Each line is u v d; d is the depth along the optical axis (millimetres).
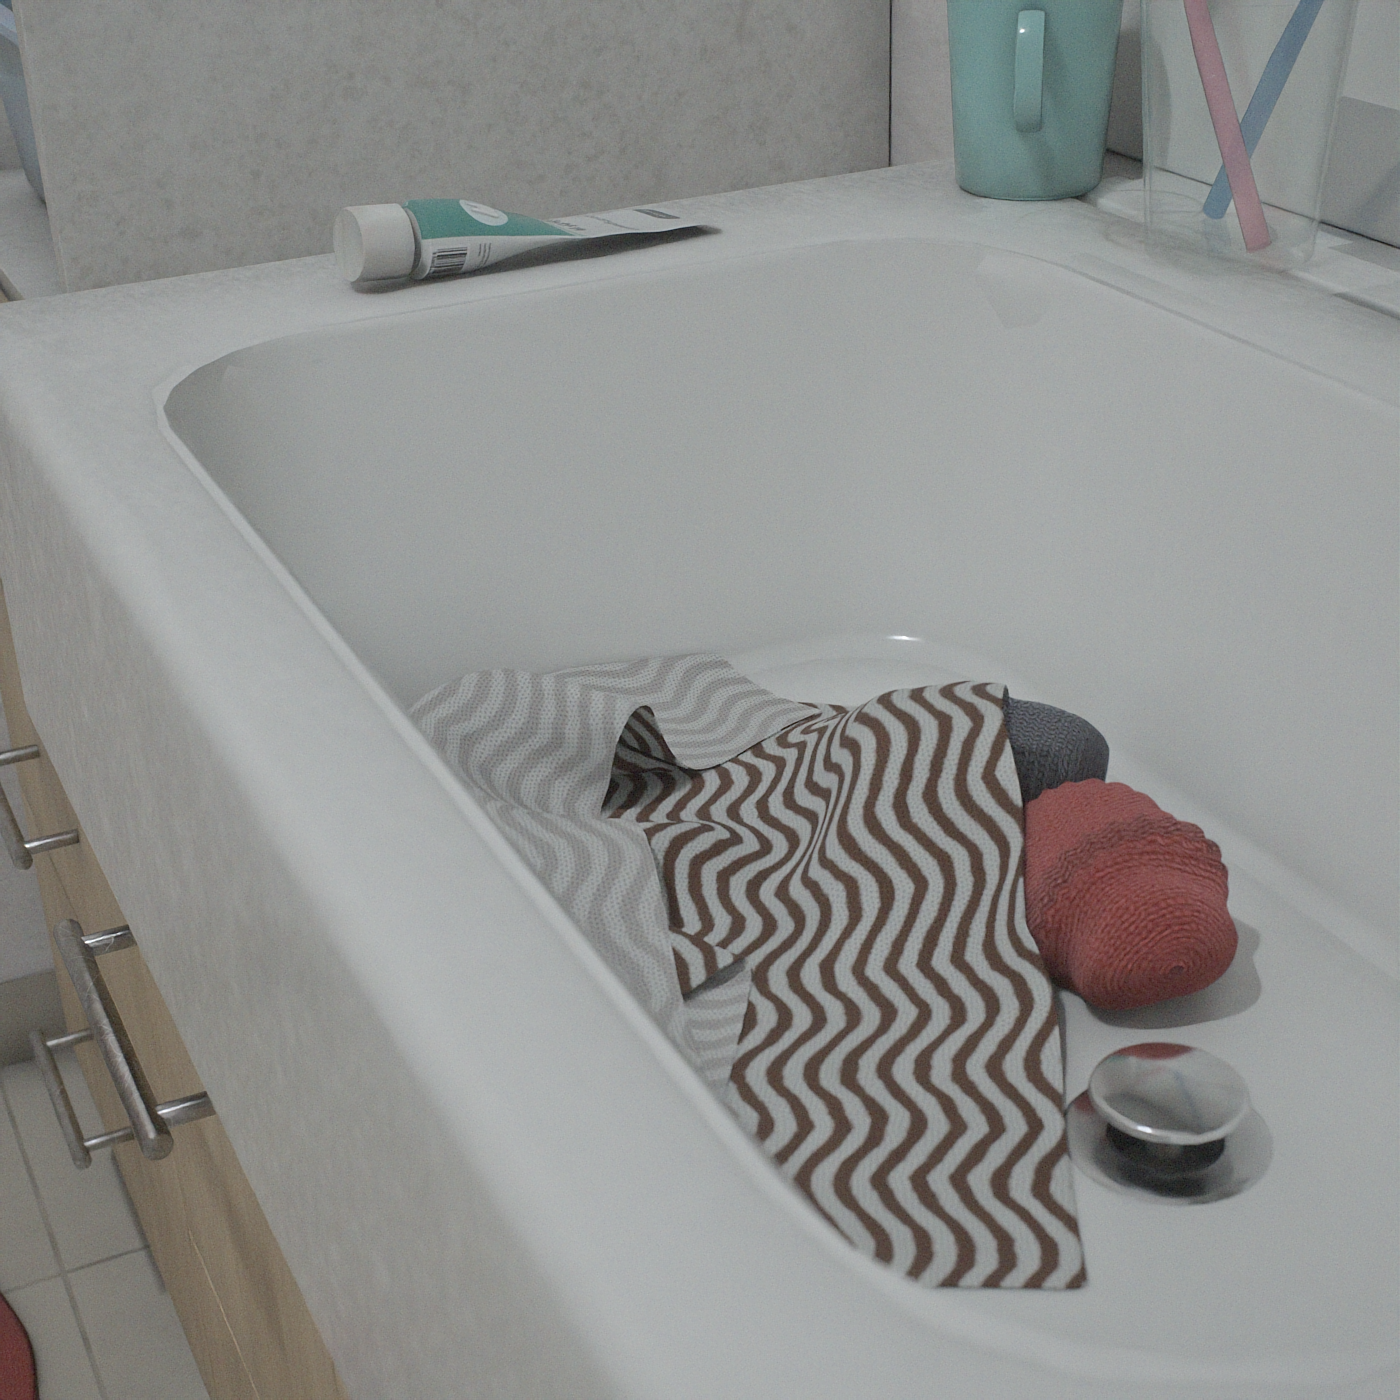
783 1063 645
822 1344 324
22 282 1154
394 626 816
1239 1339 541
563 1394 351
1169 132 921
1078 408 809
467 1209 383
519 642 839
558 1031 395
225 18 981
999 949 675
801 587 885
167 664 549
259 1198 606
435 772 487
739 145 1116
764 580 878
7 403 726
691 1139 367
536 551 833
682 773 801
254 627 553
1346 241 828
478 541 822
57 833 1285
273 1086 542
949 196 906
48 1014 1741
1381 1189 589
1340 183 835
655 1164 361
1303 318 747
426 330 794
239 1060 582
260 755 494
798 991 677
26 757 1381
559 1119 373
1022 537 846
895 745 721
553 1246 348
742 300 844
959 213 882
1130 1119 591
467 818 468
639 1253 342
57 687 768
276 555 603
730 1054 648
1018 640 854
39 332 779
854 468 877
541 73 1055
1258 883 726
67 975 1558
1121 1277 562
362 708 511
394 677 820
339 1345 539
